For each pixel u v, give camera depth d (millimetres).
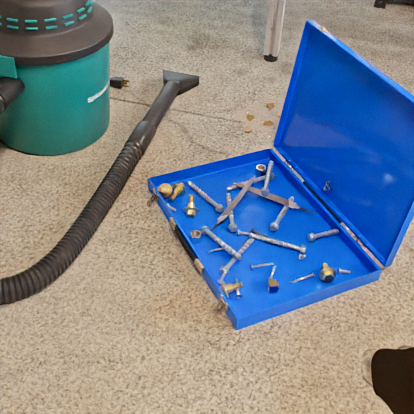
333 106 1339
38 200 1405
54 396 1035
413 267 1298
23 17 1331
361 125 1269
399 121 1173
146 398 1040
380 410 1043
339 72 1305
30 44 1343
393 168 1205
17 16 1331
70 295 1200
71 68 1390
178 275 1252
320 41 1346
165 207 1364
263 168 1508
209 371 1085
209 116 1702
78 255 1281
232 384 1068
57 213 1375
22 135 1489
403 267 1297
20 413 1010
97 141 1586
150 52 1959
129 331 1142
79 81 1424
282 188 1474
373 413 1038
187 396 1046
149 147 1576
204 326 1158
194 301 1203
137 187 1455
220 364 1097
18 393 1037
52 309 1173
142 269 1260
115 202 1411
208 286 1233
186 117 1688
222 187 1467
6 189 1429
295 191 1468
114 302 1192
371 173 1263
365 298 1228
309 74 1397
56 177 1470
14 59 1336
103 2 2227
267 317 1173
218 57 1953
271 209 1416
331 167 1375
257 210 1411
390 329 1172
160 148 1575
